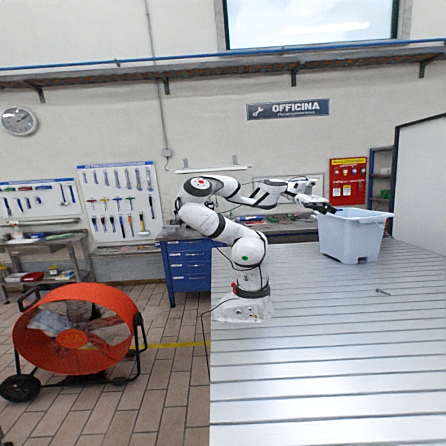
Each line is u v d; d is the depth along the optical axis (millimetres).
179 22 2414
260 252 832
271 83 2547
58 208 2841
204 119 2628
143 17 2403
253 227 2445
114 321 1627
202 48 2469
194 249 2339
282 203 2834
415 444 504
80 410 1420
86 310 1603
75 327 1586
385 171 2589
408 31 2427
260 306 923
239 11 2462
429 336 799
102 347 1670
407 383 634
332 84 2551
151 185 2772
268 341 822
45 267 3024
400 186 1748
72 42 2452
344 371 683
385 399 594
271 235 2312
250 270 888
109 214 2850
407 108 2609
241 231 948
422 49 2259
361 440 509
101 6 2380
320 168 2756
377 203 2853
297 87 2557
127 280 3068
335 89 2563
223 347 807
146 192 2791
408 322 876
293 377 677
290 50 2405
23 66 2426
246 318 945
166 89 2552
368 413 563
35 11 2388
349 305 1014
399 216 1788
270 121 2635
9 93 2561
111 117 2620
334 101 2590
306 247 1786
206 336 2004
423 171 1545
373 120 2637
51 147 2691
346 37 2519
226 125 2643
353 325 878
